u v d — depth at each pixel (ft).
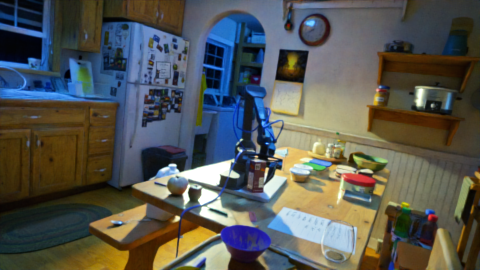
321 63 8.649
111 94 9.578
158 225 4.876
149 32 9.324
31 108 7.209
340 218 3.721
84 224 7.299
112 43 9.405
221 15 10.494
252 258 2.402
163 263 6.239
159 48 9.812
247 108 4.584
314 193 4.595
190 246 7.056
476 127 6.902
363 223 3.658
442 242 1.715
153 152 9.716
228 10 10.153
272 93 9.466
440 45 7.149
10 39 8.555
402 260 3.540
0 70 8.153
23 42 8.854
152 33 9.435
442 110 6.492
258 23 17.298
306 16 8.776
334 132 8.519
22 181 7.345
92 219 7.600
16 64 8.804
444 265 1.507
